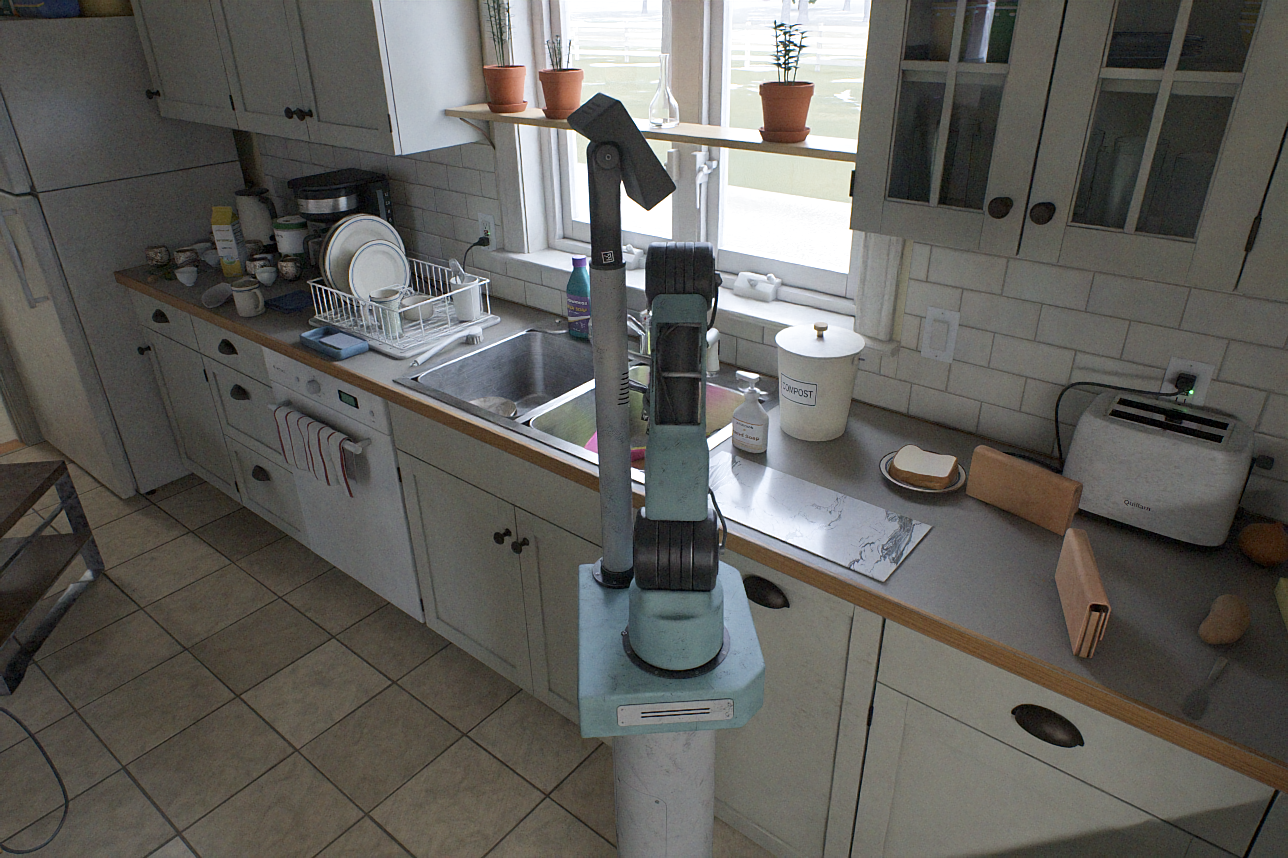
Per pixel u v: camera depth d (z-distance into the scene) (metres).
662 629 1.186
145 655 2.573
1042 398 1.698
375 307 2.344
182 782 2.156
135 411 3.222
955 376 1.798
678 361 1.181
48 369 3.269
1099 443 1.468
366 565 2.605
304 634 2.642
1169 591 1.347
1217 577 1.375
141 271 2.992
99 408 3.120
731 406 2.041
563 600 2.005
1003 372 1.730
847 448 1.774
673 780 1.300
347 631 2.650
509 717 2.327
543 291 2.529
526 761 2.194
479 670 2.488
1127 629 1.271
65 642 2.630
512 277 2.598
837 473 1.685
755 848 1.963
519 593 2.105
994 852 1.444
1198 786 1.158
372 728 2.302
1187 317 1.484
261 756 2.224
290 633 2.647
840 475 1.678
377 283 2.491
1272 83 1.046
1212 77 1.081
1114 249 1.223
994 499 1.561
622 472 1.314
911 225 1.401
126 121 2.930
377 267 2.480
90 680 2.484
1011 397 1.737
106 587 2.870
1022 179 1.267
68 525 3.208
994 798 1.401
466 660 2.527
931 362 1.821
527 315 2.524
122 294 3.073
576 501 1.815
